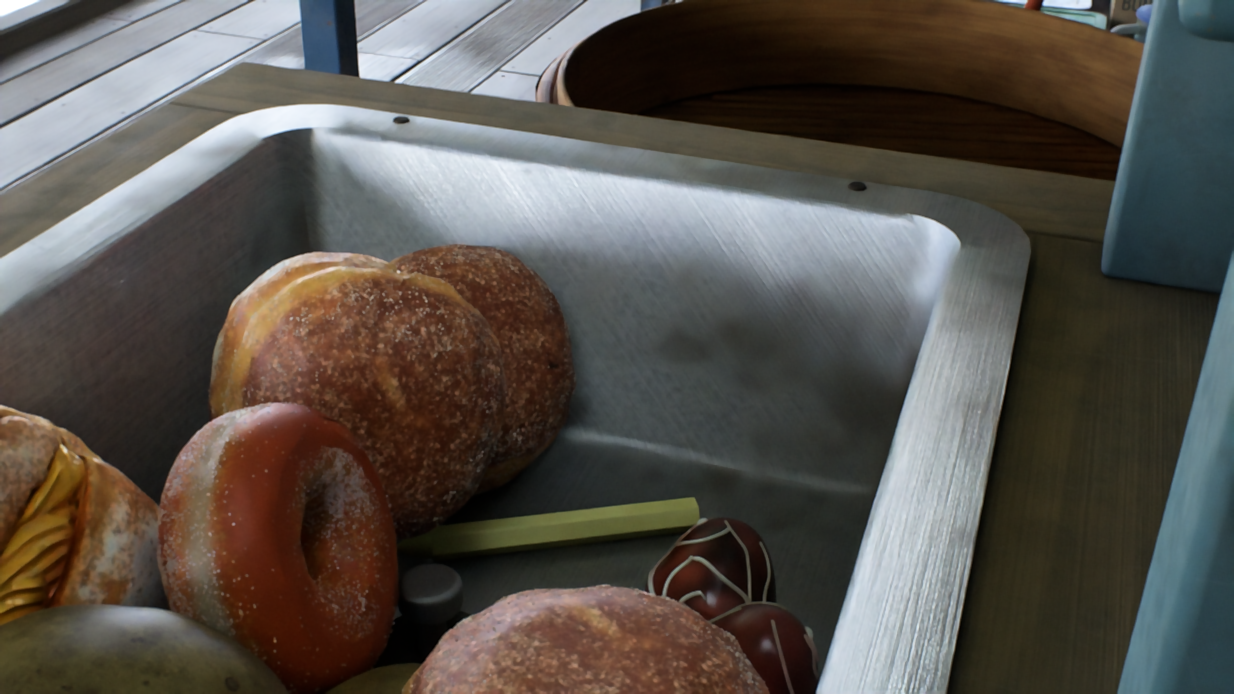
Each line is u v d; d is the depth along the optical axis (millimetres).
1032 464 406
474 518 575
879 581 352
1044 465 406
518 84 2924
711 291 581
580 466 609
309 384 463
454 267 551
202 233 561
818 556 558
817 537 569
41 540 372
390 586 443
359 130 609
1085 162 1211
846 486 593
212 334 574
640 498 589
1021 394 439
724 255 573
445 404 475
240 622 384
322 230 629
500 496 589
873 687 320
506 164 588
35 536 371
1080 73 1256
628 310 596
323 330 464
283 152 609
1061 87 1275
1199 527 166
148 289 532
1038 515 385
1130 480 400
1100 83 1241
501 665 332
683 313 589
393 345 467
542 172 584
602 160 585
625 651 338
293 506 401
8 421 378
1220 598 168
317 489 422
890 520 374
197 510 388
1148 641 189
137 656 337
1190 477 178
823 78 1362
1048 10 2302
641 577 545
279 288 480
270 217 606
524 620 347
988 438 409
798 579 546
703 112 1304
